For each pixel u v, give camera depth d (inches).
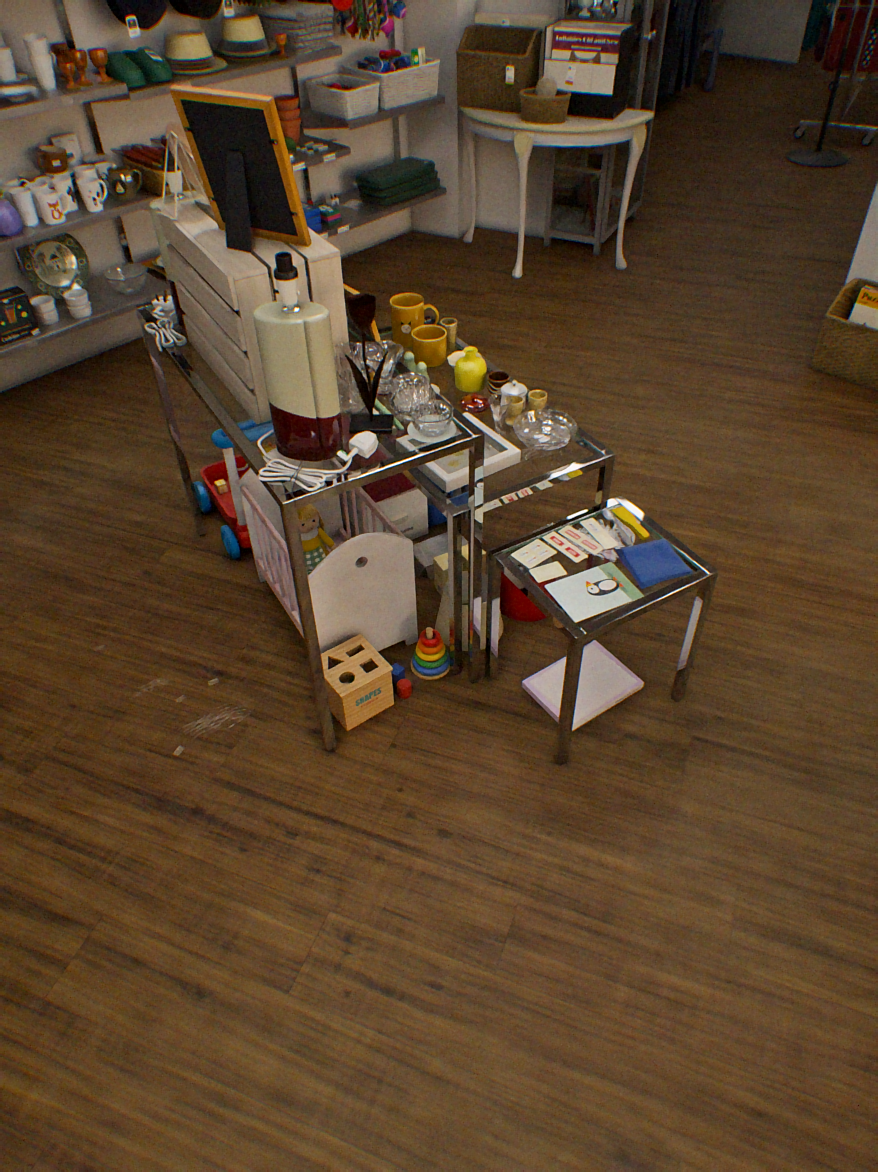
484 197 181.67
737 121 243.57
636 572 73.94
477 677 87.94
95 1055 62.45
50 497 114.65
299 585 67.18
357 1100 59.86
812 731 82.75
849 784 78.18
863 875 71.52
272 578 94.39
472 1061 61.56
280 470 63.84
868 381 130.41
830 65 218.15
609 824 75.68
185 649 92.95
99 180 120.86
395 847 74.49
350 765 81.05
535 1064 61.31
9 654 93.01
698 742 82.09
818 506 109.22
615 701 85.34
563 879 71.88
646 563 74.90
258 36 128.95
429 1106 59.47
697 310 152.63
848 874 71.62
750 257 169.98
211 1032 63.45
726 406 127.96
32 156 124.12
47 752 83.03
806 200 193.67
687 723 83.83
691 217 187.35
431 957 67.23
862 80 259.78
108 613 97.49
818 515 107.84
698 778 79.05
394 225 181.45
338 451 65.54
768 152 221.12
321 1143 57.97
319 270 64.50
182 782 80.06
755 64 296.71
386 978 66.10
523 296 158.78
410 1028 63.33
